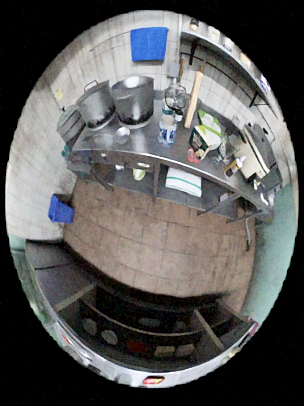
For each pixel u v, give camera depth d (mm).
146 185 993
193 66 257
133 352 265
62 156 841
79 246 993
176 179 901
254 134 205
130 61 297
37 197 460
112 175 1031
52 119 424
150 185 993
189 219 1113
